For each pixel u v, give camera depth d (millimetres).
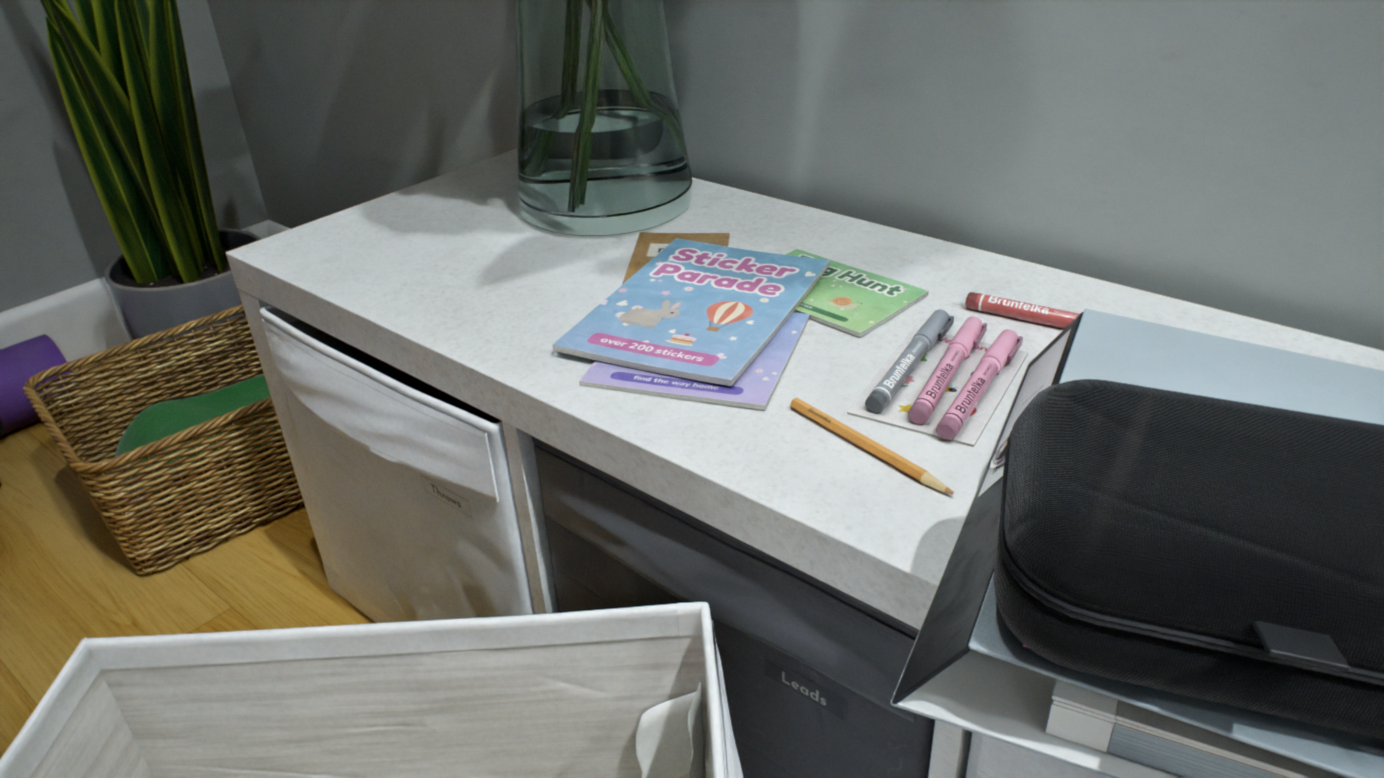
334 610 1091
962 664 456
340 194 1561
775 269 803
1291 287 723
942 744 557
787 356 696
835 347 713
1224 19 678
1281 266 721
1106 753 412
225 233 1527
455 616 911
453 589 888
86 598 1124
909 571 513
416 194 1015
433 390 1087
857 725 610
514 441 720
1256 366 585
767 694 658
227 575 1147
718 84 984
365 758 657
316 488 1000
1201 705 379
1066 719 412
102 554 1188
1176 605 349
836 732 627
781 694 648
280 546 1187
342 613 1086
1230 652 350
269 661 609
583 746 660
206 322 1334
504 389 694
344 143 1488
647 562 664
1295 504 371
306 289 833
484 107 1237
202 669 611
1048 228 824
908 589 519
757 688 663
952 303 763
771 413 644
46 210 1492
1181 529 360
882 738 599
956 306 759
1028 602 377
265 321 902
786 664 630
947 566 510
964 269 813
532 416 686
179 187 1411
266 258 892
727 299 762
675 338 713
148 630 1076
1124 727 400
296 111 1540
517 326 761
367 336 796
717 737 520
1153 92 727
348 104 1435
